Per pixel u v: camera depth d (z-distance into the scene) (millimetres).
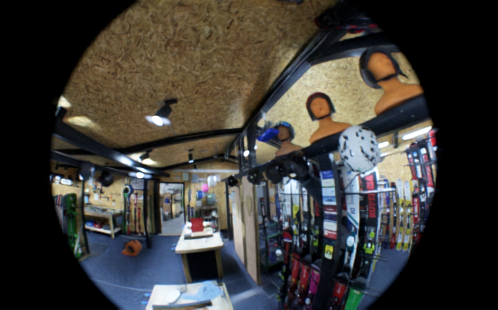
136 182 2833
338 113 1140
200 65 603
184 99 890
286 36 468
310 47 516
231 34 424
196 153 2694
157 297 347
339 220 463
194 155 2799
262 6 249
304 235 830
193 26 305
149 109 784
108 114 518
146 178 2297
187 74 637
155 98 707
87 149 440
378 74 189
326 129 541
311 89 984
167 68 509
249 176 1361
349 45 268
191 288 573
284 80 885
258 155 3364
